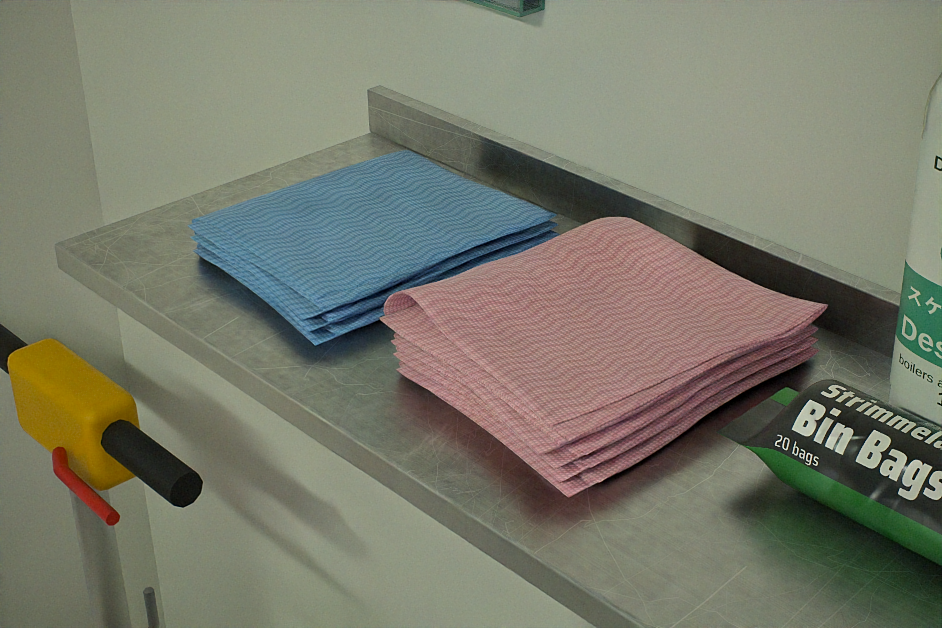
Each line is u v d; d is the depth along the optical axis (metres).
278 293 0.843
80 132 1.443
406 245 0.882
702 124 0.859
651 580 0.645
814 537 0.668
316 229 0.904
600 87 0.910
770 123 0.822
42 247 1.460
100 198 1.483
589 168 0.942
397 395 0.777
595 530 0.676
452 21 0.992
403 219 0.914
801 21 0.783
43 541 1.584
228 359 0.815
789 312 0.781
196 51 1.250
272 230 0.902
